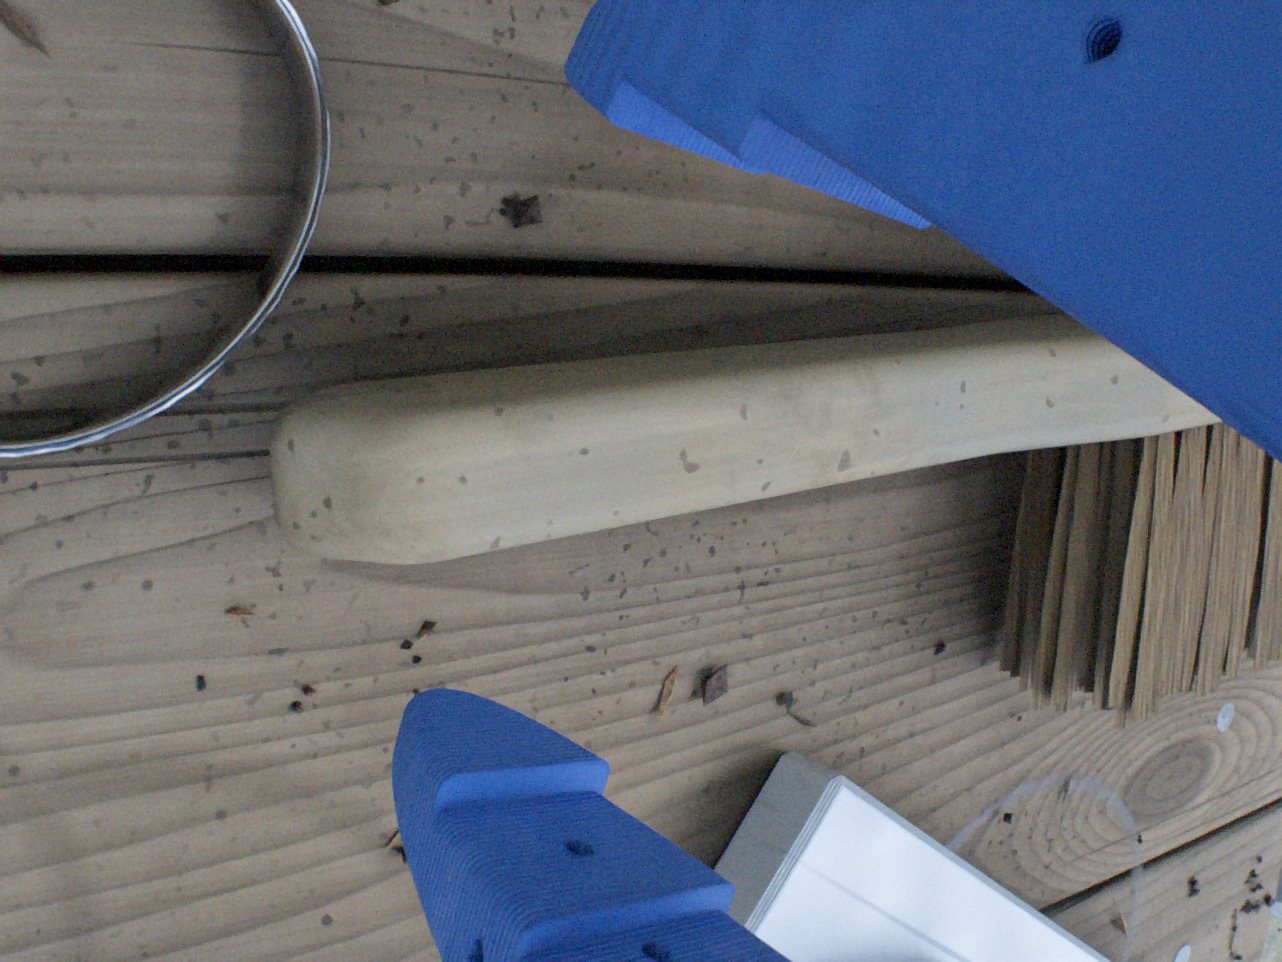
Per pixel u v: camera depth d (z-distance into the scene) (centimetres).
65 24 12.4
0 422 12.7
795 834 18.6
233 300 14.0
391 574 15.7
